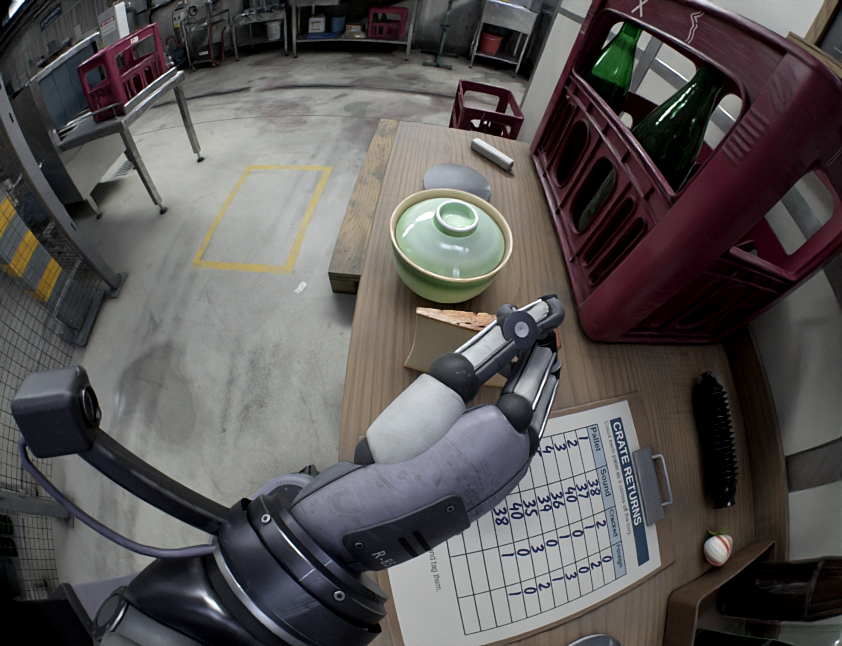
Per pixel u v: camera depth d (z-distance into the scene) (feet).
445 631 0.547
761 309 0.974
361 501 0.247
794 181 0.397
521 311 0.367
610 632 0.579
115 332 2.658
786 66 0.260
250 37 7.755
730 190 0.505
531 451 0.346
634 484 0.875
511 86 9.176
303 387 3.205
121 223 3.457
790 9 0.462
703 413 1.038
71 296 2.096
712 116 1.384
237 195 4.349
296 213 4.407
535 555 0.713
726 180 0.508
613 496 0.844
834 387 0.664
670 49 1.597
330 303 3.802
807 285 0.875
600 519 0.797
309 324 3.596
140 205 3.753
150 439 2.274
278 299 3.651
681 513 0.846
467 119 4.166
